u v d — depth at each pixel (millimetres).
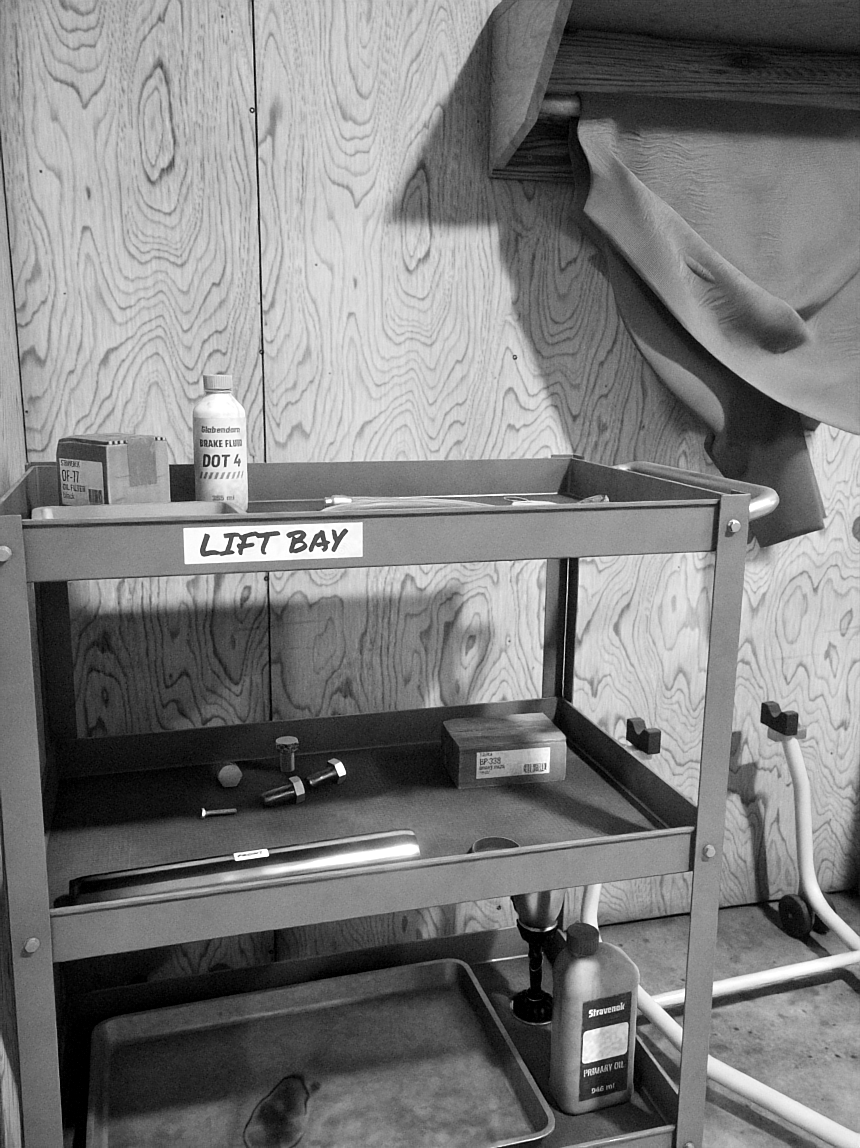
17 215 1379
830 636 1894
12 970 919
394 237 1521
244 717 1615
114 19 1363
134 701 1561
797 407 1529
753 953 1830
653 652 1797
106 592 1515
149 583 1530
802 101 1634
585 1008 1224
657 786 1229
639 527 1003
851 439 1816
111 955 1638
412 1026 1410
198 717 1594
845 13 1451
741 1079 1427
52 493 1250
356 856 1076
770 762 1918
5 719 868
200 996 1448
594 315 1634
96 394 1453
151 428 1483
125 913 941
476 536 957
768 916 1951
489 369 1605
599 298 1630
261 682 1611
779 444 1611
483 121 1522
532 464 1416
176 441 1497
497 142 1494
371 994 1472
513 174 1532
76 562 862
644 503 995
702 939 1124
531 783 1322
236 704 1607
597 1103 1260
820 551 1848
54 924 924
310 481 1335
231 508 1040
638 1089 1302
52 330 1420
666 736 1842
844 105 1655
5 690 863
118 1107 1259
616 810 1247
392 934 1772
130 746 1344
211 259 1457
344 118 1467
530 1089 1255
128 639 1539
